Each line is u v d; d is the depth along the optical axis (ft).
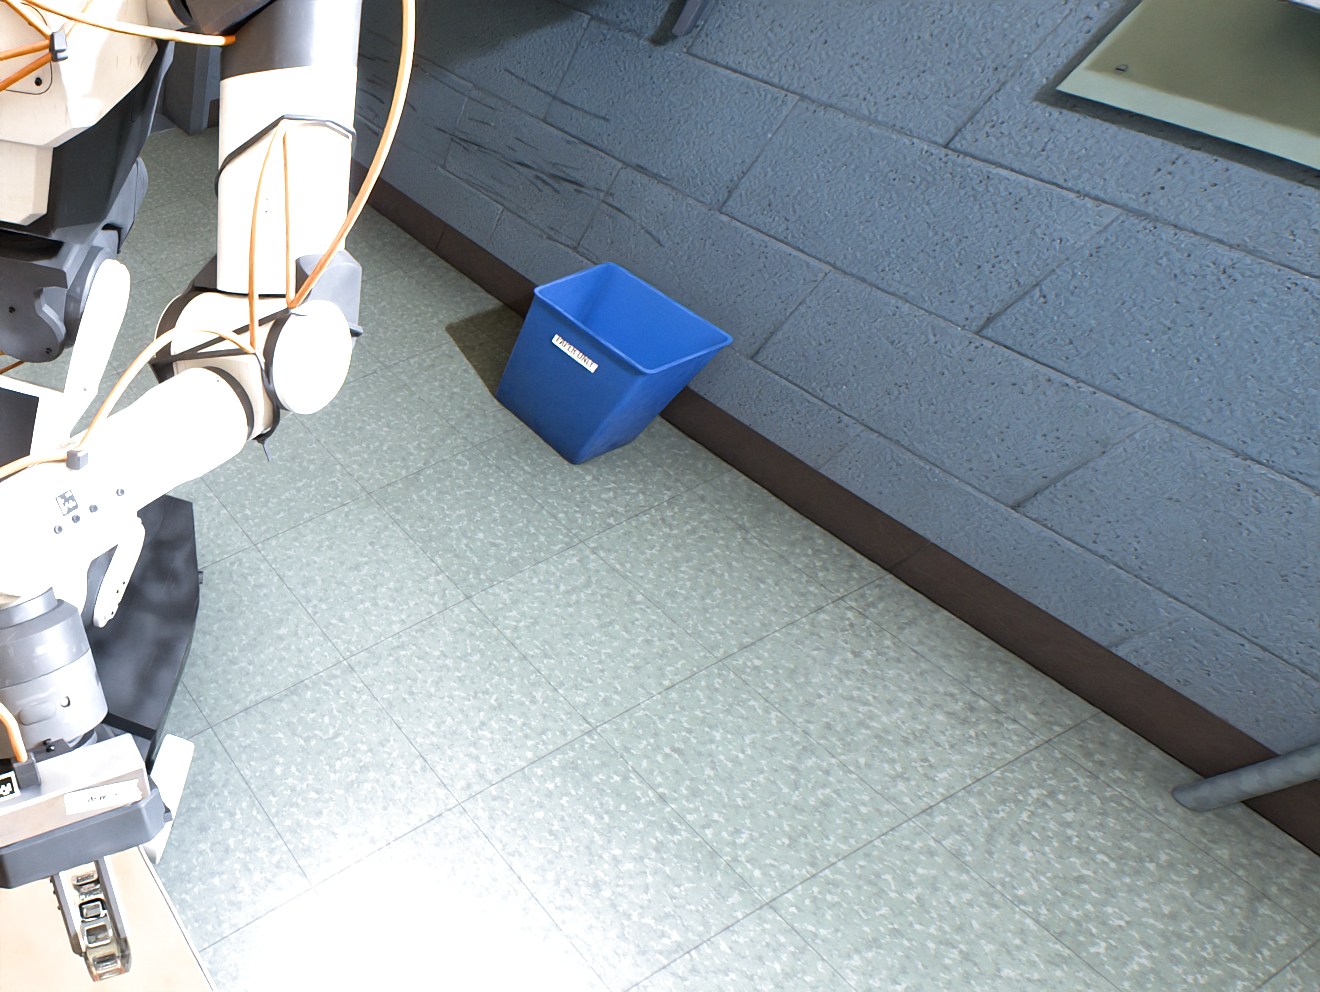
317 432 6.397
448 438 6.284
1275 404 3.903
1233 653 4.302
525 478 6.003
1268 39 3.546
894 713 4.817
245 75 1.764
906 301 4.816
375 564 5.616
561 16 5.908
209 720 4.992
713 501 5.787
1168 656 4.493
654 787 4.611
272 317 1.790
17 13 1.770
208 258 7.863
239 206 1.874
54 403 2.899
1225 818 4.440
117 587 4.408
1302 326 3.766
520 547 5.635
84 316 2.829
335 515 5.891
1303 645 4.104
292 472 6.161
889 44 4.511
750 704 4.879
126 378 1.538
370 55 7.563
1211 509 4.176
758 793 4.572
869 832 4.436
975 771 4.610
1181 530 4.281
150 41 1.979
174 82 9.178
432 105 7.144
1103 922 4.173
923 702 4.850
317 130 1.755
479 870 4.390
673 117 5.497
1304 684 4.149
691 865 4.363
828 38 4.706
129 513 1.643
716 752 4.716
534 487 5.947
